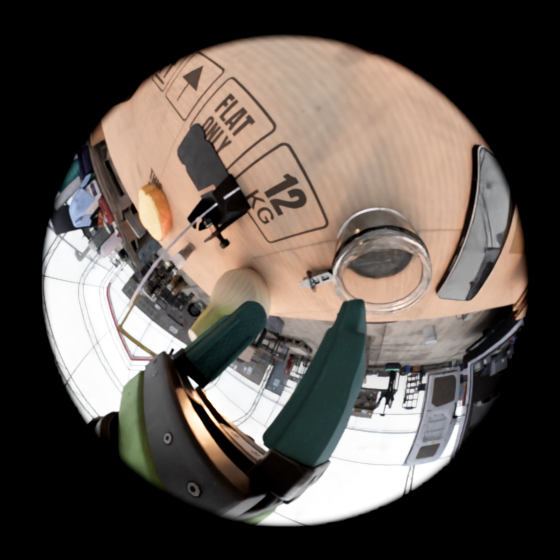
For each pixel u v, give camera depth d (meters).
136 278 4.247
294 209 0.103
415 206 0.058
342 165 0.064
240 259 0.182
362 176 0.064
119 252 0.762
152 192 0.109
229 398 5.715
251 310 0.109
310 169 0.074
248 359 2.572
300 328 2.823
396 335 1.737
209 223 0.104
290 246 0.135
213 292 0.141
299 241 0.126
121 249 0.788
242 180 0.095
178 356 0.063
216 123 0.053
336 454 2.004
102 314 3.222
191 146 0.070
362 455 1.547
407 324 1.433
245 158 0.078
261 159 0.077
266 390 5.502
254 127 0.056
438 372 1.063
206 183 0.103
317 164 0.069
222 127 0.057
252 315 0.110
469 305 0.066
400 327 1.546
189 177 0.102
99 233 1.422
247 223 0.131
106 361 1.958
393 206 0.068
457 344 1.136
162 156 0.079
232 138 0.065
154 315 4.923
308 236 0.118
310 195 0.089
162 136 0.055
